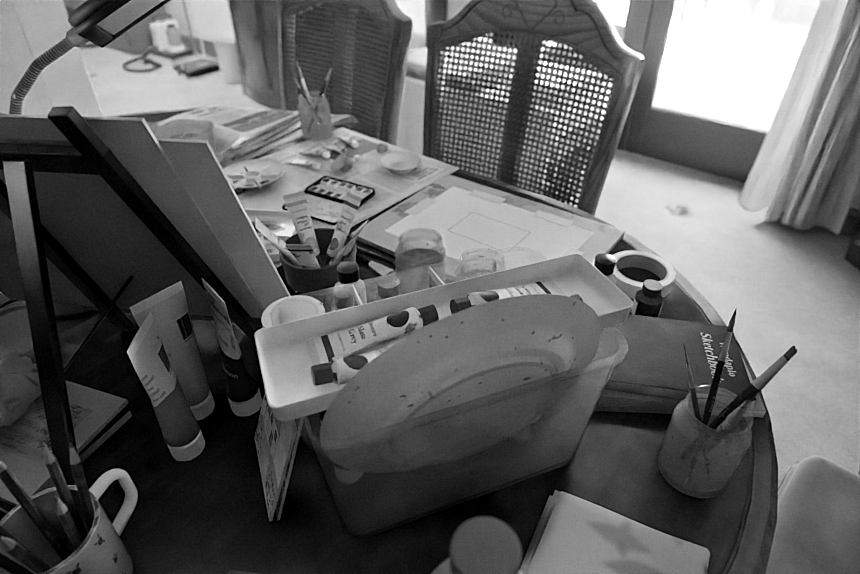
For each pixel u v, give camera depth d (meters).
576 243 0.942
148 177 0.502
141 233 0.579
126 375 0.711
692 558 0.508
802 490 0.869
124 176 0.484
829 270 2.160
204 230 0.566
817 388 1.666
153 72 4.357
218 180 0.500
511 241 0.947
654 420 0.651
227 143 1.239
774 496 0.577
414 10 2.865
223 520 0.552
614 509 0.560
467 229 0.979
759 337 1.851
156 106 3.713
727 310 1.966
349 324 0.520
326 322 0.511
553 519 0.545
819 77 2.077
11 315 0.809
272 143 1.306
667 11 2.585
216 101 3.781
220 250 0.595
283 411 0.425
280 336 0.500
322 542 0.533
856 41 1.940
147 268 0.642
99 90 4.008
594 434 0.635
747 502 0.566
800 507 0.844
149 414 0.660
